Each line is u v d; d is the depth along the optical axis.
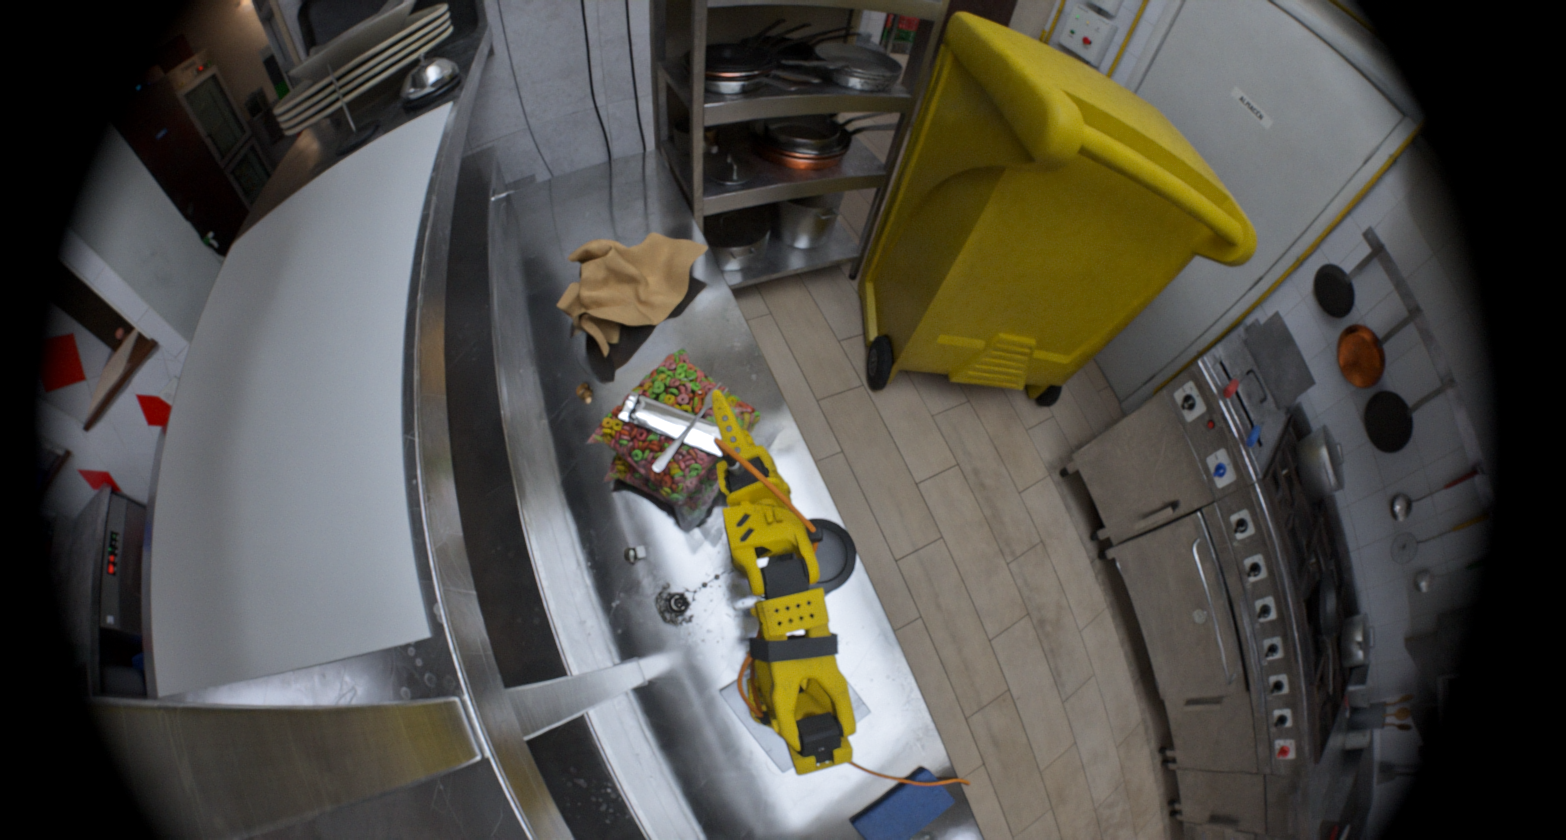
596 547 0.600
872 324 1.792
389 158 0.284
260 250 0.234
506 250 0.786
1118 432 1.295
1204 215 0.628
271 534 0.147
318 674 0.127
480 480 0.493
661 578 0.594
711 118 1.027
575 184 0.893
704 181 1.326
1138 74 0.989
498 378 0.550
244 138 1.070
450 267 0.621
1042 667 1.386
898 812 0.468
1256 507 0.753
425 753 0.099
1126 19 0.854
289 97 0.250
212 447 0.155
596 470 0.643
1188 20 0.604
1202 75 0.719
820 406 1.723
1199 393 0.924
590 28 0.639
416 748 0.096
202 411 0.162
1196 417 0.955
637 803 0.388
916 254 1.359
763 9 1.071
